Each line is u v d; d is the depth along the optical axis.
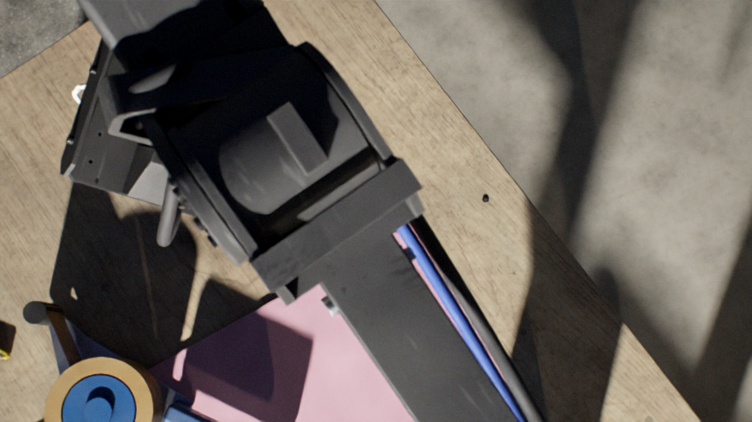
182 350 0.920
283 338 0.918
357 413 0.906
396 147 0.959
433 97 0.969
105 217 0.943
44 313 0.864
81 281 0.931
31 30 1.816
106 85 0.325
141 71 0.328
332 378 0.912
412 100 0.968
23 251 0.936
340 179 0.303
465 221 0.946
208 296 0.929
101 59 0.431
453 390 0.313
